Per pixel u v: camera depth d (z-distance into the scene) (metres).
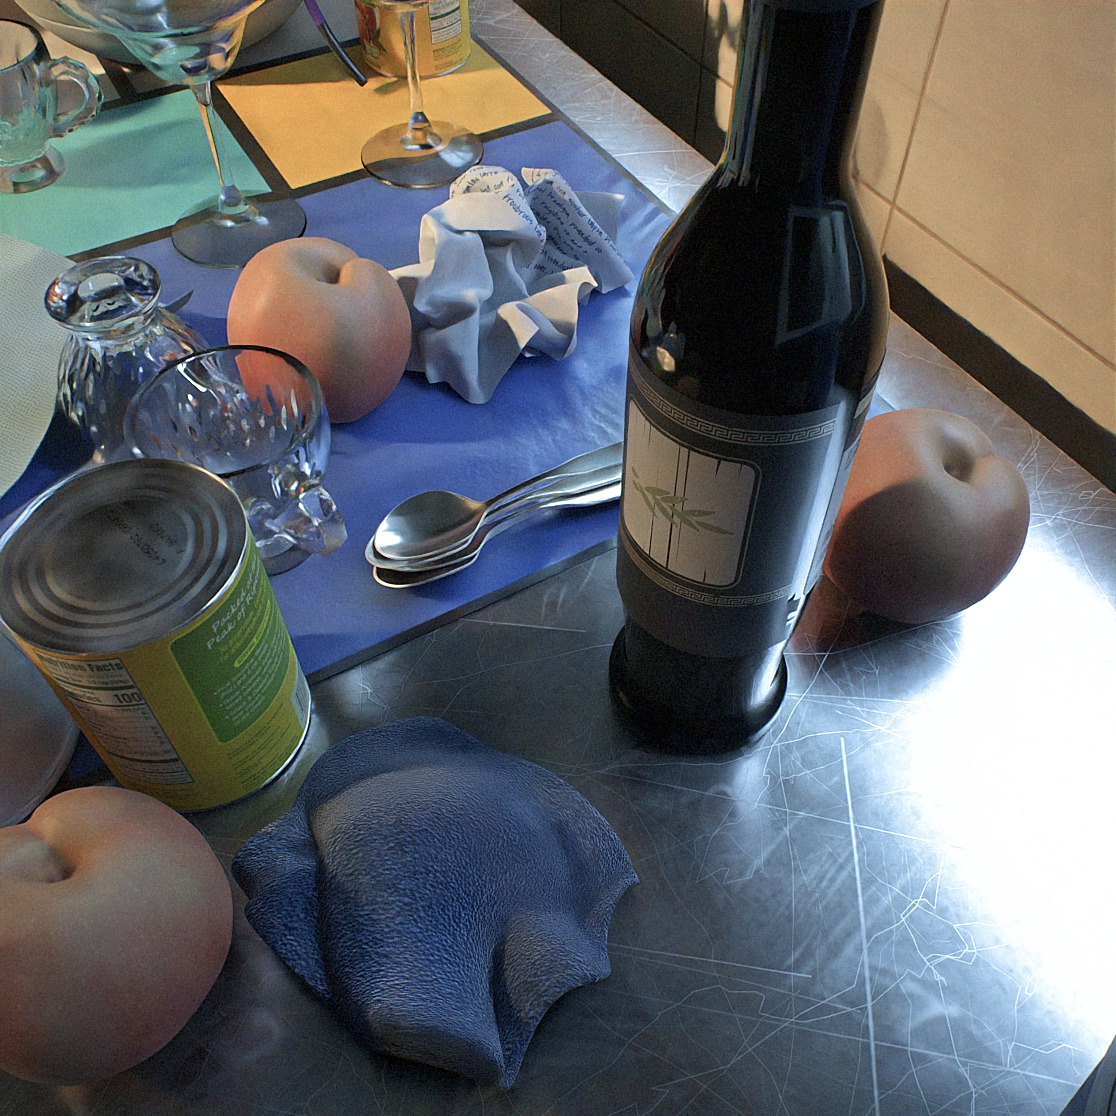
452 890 0.323
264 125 0.668
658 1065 0.320
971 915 0.349
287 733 0.375
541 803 0.347
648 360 0.263
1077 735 0.391
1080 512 0.460
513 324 0.490
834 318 0.241
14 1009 0.267
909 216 0.654
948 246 0.635
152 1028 0.288
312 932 0.327
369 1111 0.313
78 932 0.271
